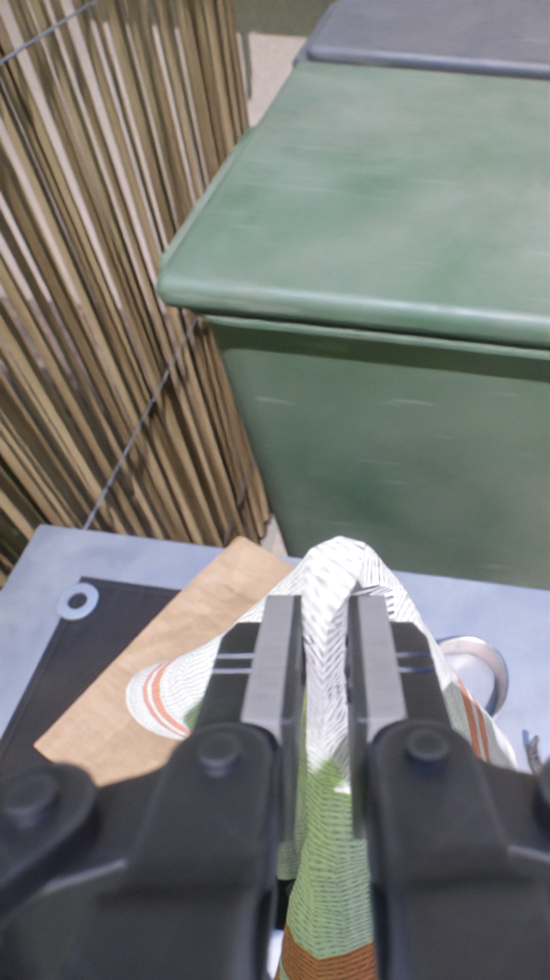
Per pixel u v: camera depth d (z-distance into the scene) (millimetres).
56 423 527
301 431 560
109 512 642
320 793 116
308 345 467
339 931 130
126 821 64
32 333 473
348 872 124
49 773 64
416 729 73
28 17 428
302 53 835
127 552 421
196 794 62
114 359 613
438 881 50
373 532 703
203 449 912
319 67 683
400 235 462
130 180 593
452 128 589
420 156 549
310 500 661
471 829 59
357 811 81
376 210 485
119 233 601
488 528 661
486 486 594
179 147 691
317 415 537
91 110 516
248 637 100
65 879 58
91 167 526
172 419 772
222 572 409
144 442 703
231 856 55
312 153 546
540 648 387
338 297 414
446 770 67
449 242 458
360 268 432
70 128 489
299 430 559
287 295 416
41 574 408
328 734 104
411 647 99
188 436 842
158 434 740
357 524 692
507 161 548
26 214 462
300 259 437
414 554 735
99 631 381
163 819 59
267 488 668
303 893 131
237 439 1062
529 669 378
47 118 1412
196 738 70
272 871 71
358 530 704
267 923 68
